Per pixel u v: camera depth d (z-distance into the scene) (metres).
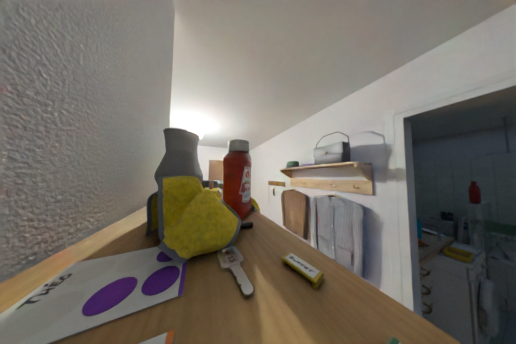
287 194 1.712
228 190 0.209
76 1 0.136
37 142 0.108
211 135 2.168
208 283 0.086
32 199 0.106
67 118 0.131
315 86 0.969
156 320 0.064
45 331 0.058
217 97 1.122
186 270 0.098
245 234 0.160
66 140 0.131
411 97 0.746
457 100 0.604
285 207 1.751
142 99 0.285
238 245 0.134
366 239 0.929
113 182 0.201
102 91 0.174
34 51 0.104
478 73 0.564
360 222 0.905
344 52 0.704
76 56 0.138
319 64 0.781
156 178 0.248
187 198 0.156
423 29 0.590
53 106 0.119
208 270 0.098
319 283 0.085
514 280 1.293
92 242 0.136
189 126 1.788
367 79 0.893
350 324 0.063
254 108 1.293
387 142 0.830
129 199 0.247
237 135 2.148
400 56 0.722
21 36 0.097
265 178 2.468
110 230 0.166
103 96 0.176
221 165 3.032
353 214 0.951
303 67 0.803
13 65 0.093
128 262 0.104
